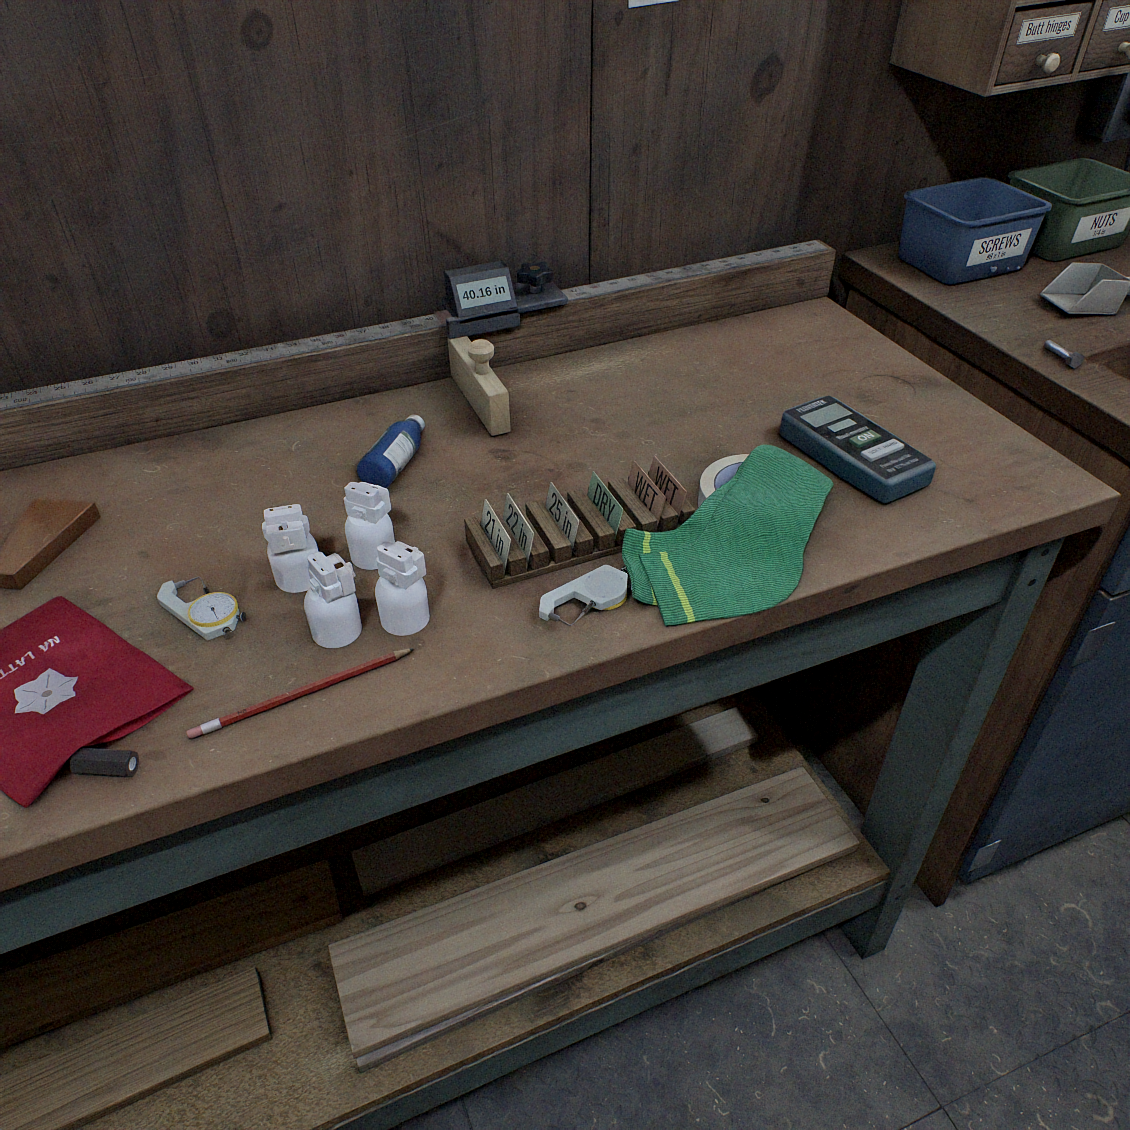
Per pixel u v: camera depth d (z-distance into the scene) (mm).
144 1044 1124
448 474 934
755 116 1118
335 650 750
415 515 883
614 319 1121
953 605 935
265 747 677
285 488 918
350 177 976
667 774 1423
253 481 927
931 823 1235
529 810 1363
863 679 1536
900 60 1128
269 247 986
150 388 950
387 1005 1135
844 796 1682
